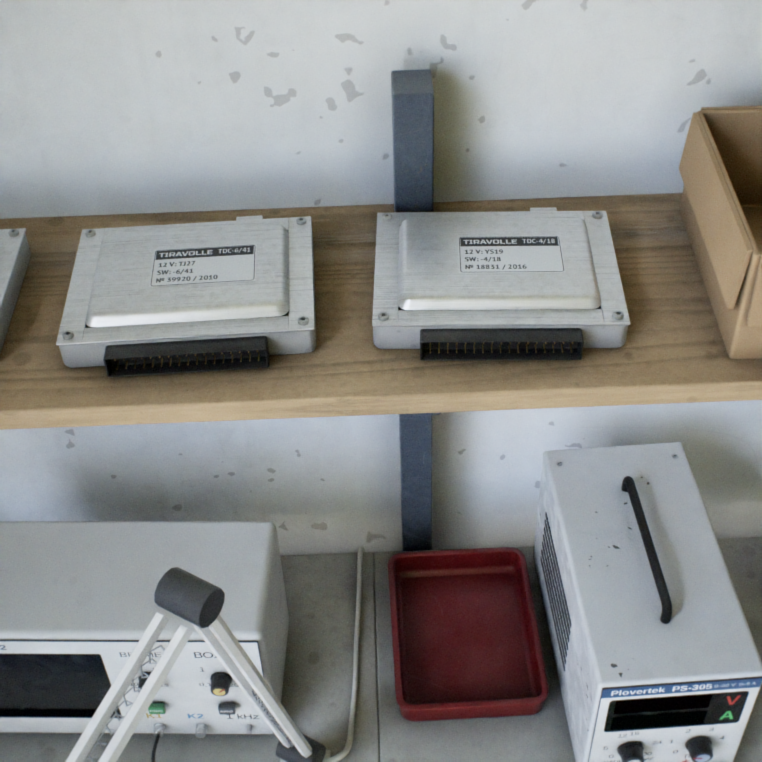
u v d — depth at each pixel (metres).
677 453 1.032
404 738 1.002
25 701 0.967
